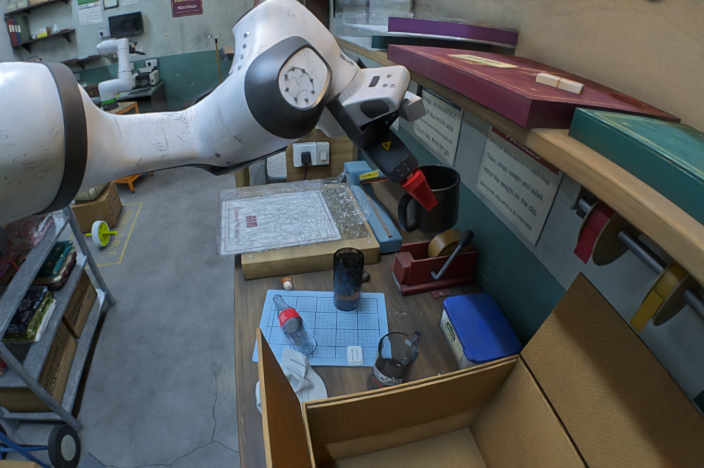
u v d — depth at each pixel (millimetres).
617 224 318
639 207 194
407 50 493
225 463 1223
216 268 2186
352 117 388
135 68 3488
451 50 552
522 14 599
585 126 264
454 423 537
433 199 488
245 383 671
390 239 990
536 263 693
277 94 290
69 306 1465
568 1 477
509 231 776
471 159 897
